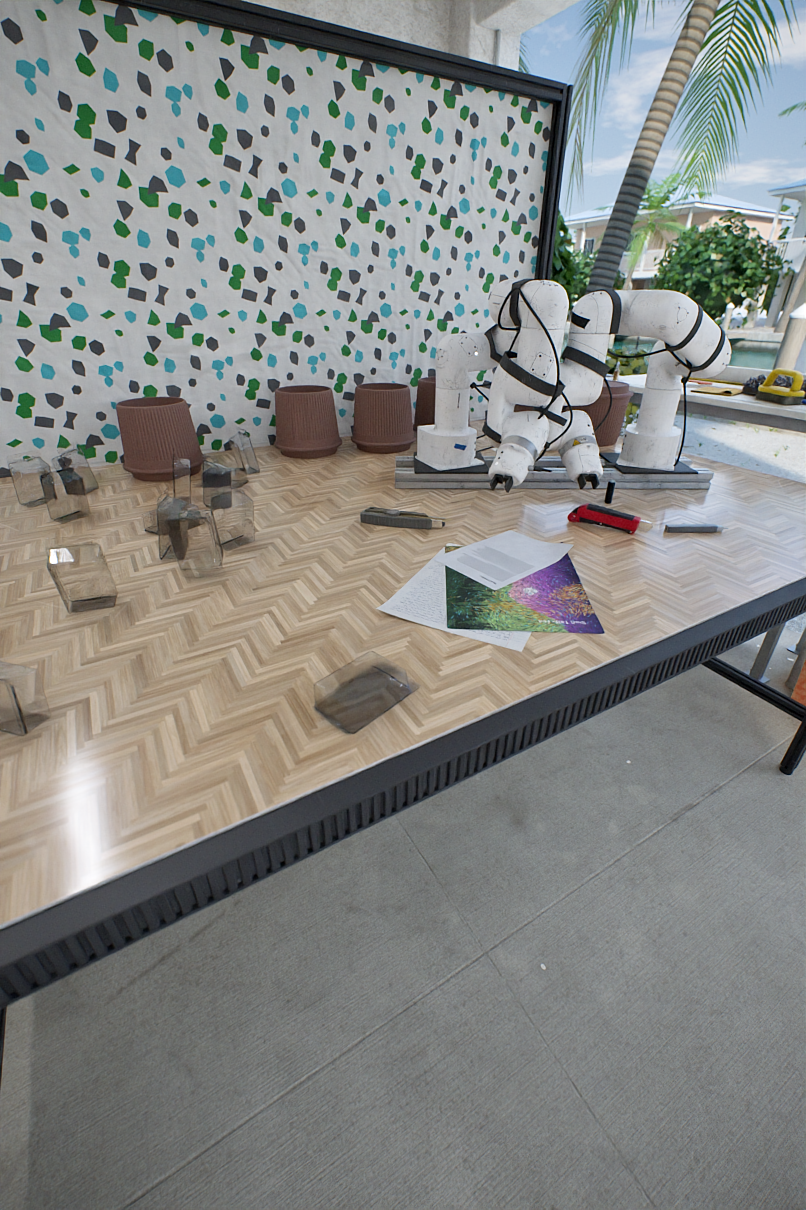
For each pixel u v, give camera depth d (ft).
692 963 3.476
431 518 3.377
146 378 4.498
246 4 3.712
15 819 1.479
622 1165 2.663
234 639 2.266
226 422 4.979
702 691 5.900
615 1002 3.281
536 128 5.251
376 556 3.005
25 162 3.593
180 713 1.860
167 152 3.937
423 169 4.887
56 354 4.123
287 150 4.303
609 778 4.820
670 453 4.027
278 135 4.230
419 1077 2.961
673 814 4.485
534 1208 2.535
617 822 4.414
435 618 2.418
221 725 1.809
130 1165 2.656
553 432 3.538
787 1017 3.216
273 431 5.240
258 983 3.365
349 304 5.078
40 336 4.028
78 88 3.568
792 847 4.218
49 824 1.466
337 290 4.967
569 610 2.485
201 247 4.294
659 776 4.843
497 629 2.335
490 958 3.500
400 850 4.181
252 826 1.474
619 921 3.710
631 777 4.831
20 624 2.364
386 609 2.464
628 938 3.611
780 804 4.578
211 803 1.529
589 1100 2.879
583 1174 2.635
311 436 4.731
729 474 4.457
